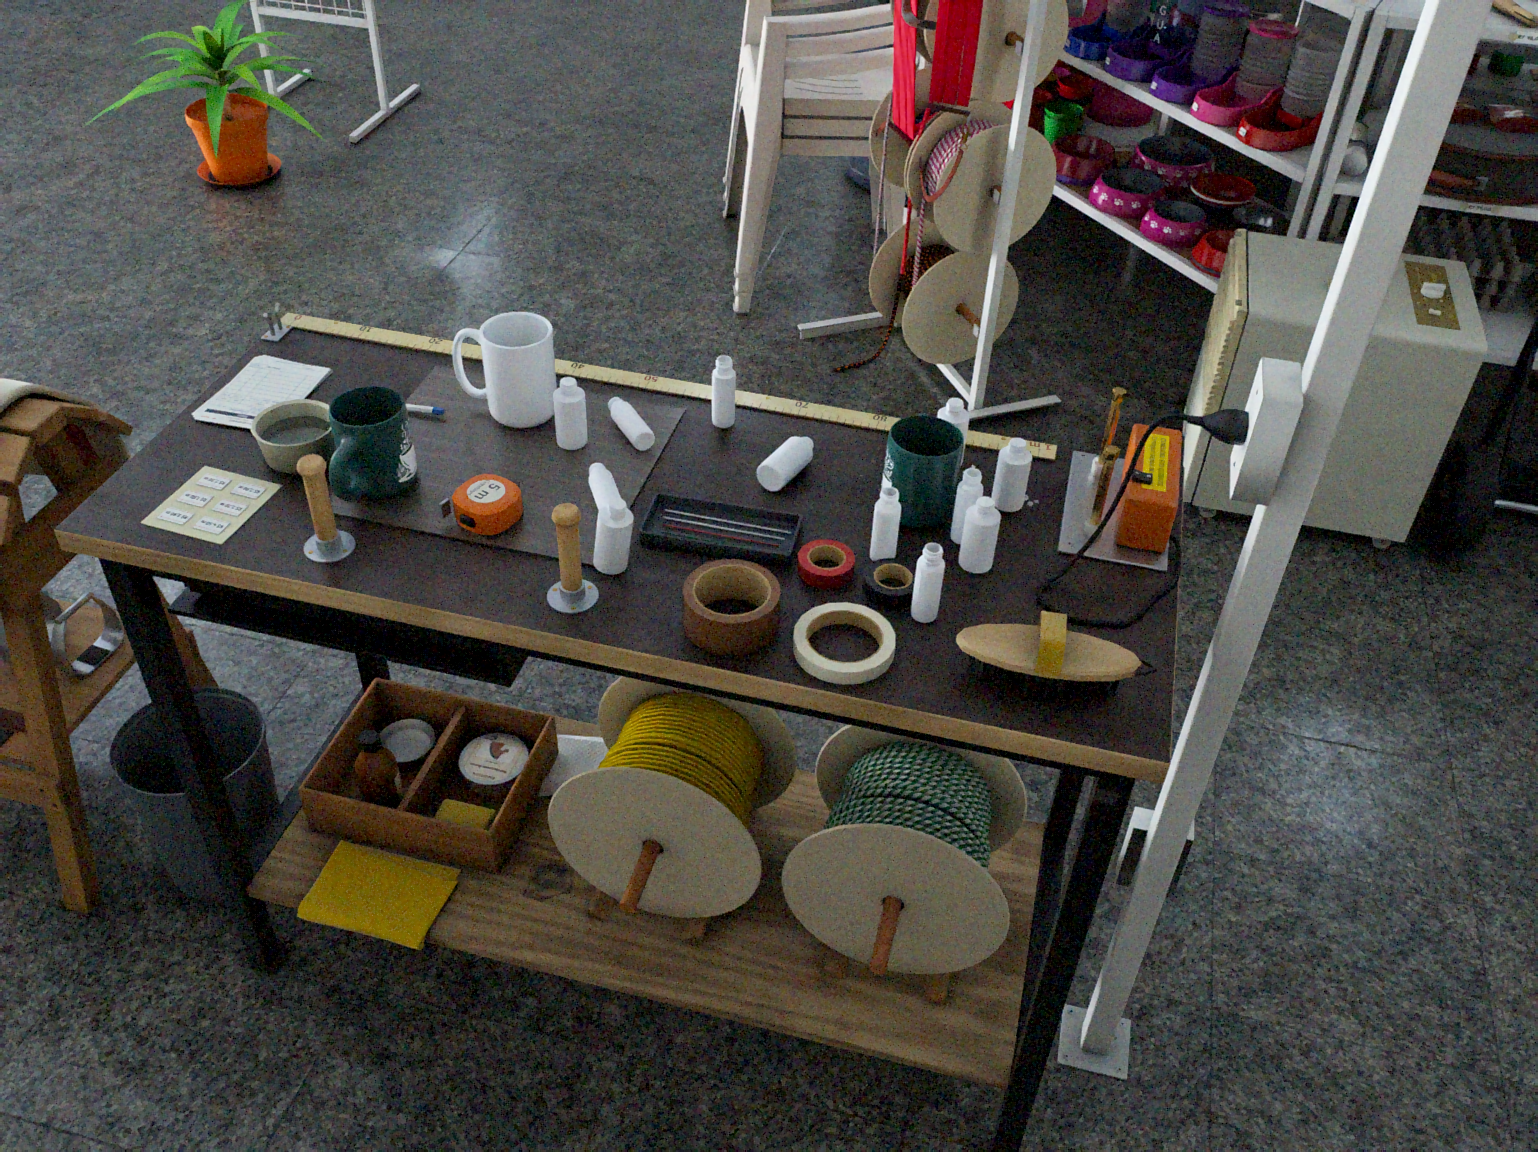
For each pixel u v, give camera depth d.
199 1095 1.902
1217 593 2.800
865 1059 1.978
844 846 1.717
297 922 2.122
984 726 1.312
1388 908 2.214
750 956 1.871
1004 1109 1.768
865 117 3.448
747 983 1.839
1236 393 2.760
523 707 2.488
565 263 3.777
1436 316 2.650
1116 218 3.522
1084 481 1.611
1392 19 2.697
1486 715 2.558
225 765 2.209
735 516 1.540
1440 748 2.489
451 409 1.683
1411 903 2.223
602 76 4.839
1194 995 2.078
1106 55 3.429
